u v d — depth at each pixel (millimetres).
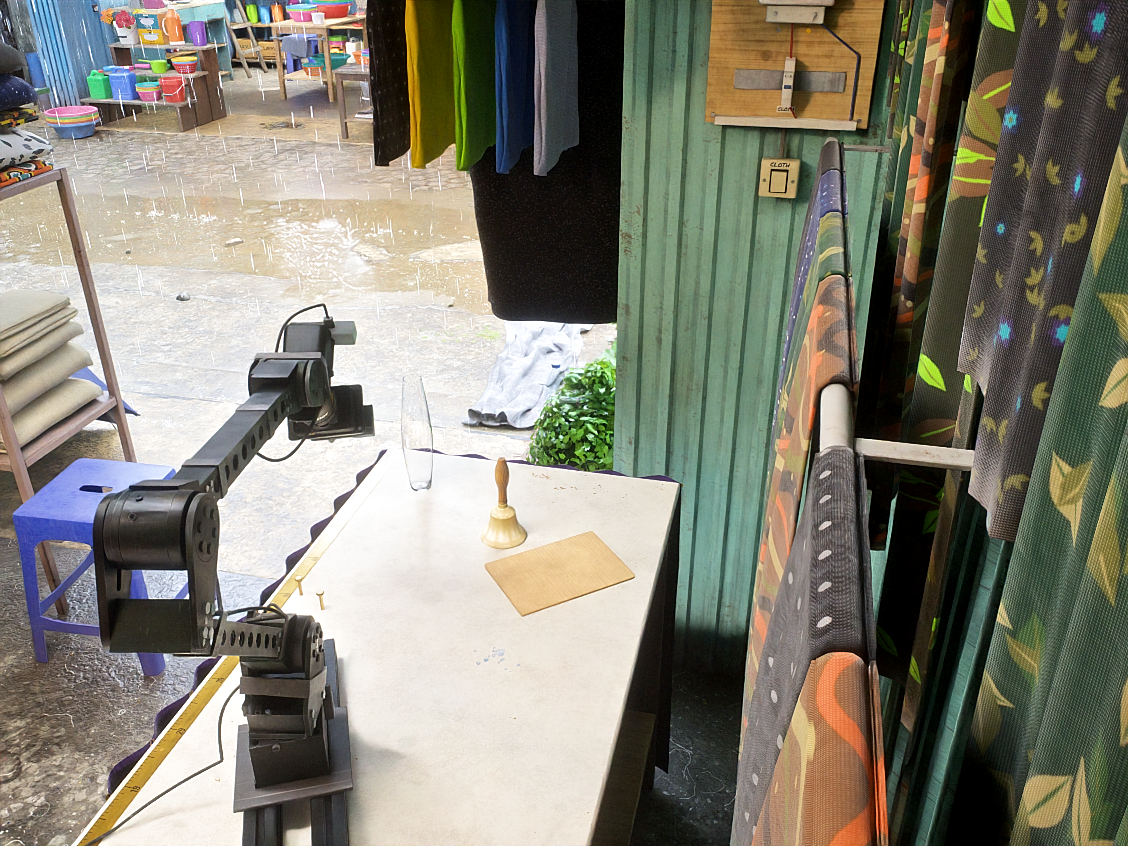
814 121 1805
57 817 2153
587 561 1638
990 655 487
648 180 1999
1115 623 353
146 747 1302
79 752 2318
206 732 1310
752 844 512
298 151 7949
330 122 8907
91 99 8639
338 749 1223
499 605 1545
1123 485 338
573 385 3247
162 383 4124
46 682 2526
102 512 797
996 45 661
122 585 829
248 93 10264
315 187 6956
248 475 3434
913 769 1408
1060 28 509
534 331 4492
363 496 1826
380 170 7394
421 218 6296
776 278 2021
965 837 535
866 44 1742
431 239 5899
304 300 5000
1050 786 400
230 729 1315
